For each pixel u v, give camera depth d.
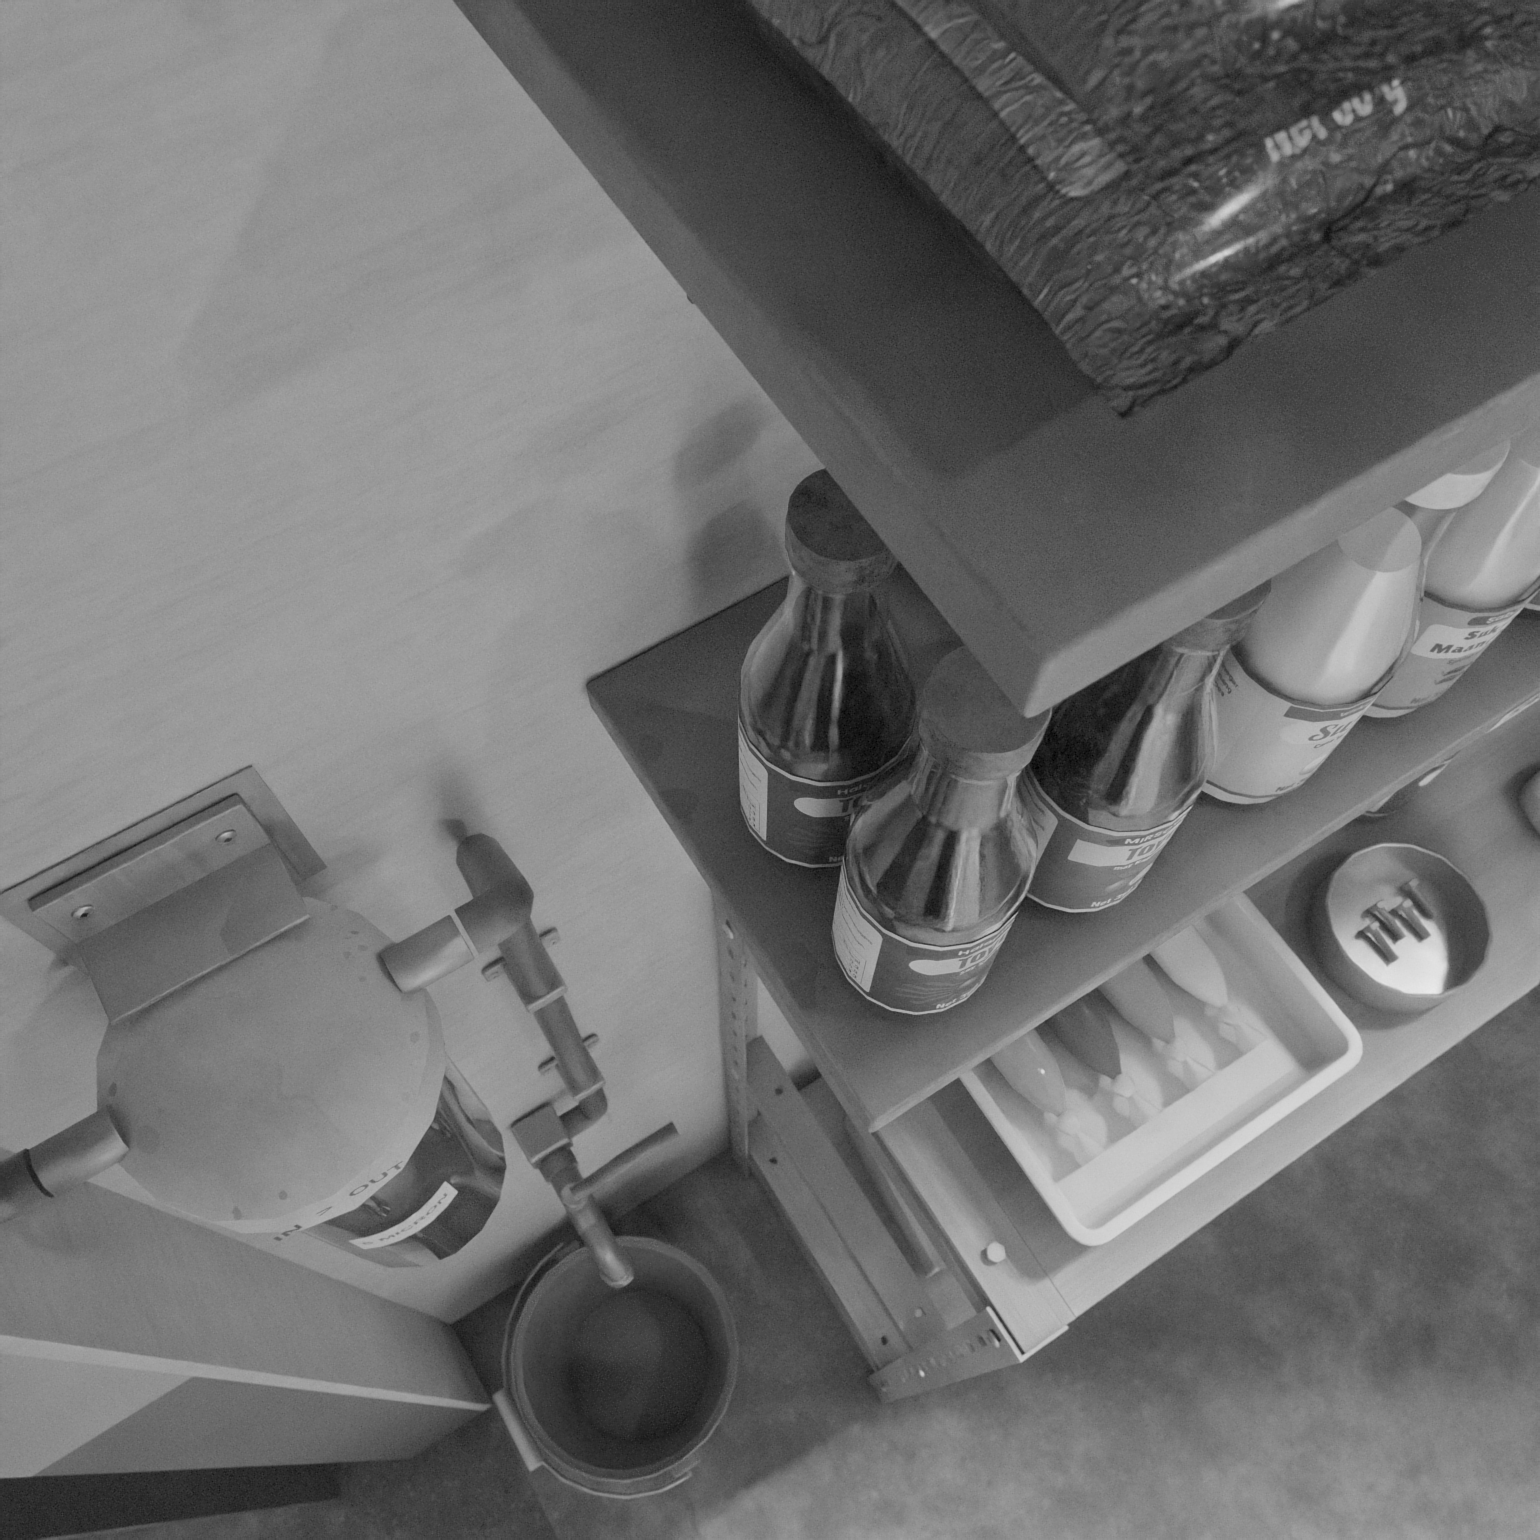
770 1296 1.619
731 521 0.565
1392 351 0.239
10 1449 0.673
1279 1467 1.548
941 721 0.360
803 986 0.541
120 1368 0.667
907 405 0.233
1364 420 0.233
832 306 0.242
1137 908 0.556
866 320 0.241
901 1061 0.528
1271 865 0.566
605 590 0.553
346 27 0.311
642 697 0.595
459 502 0.461
